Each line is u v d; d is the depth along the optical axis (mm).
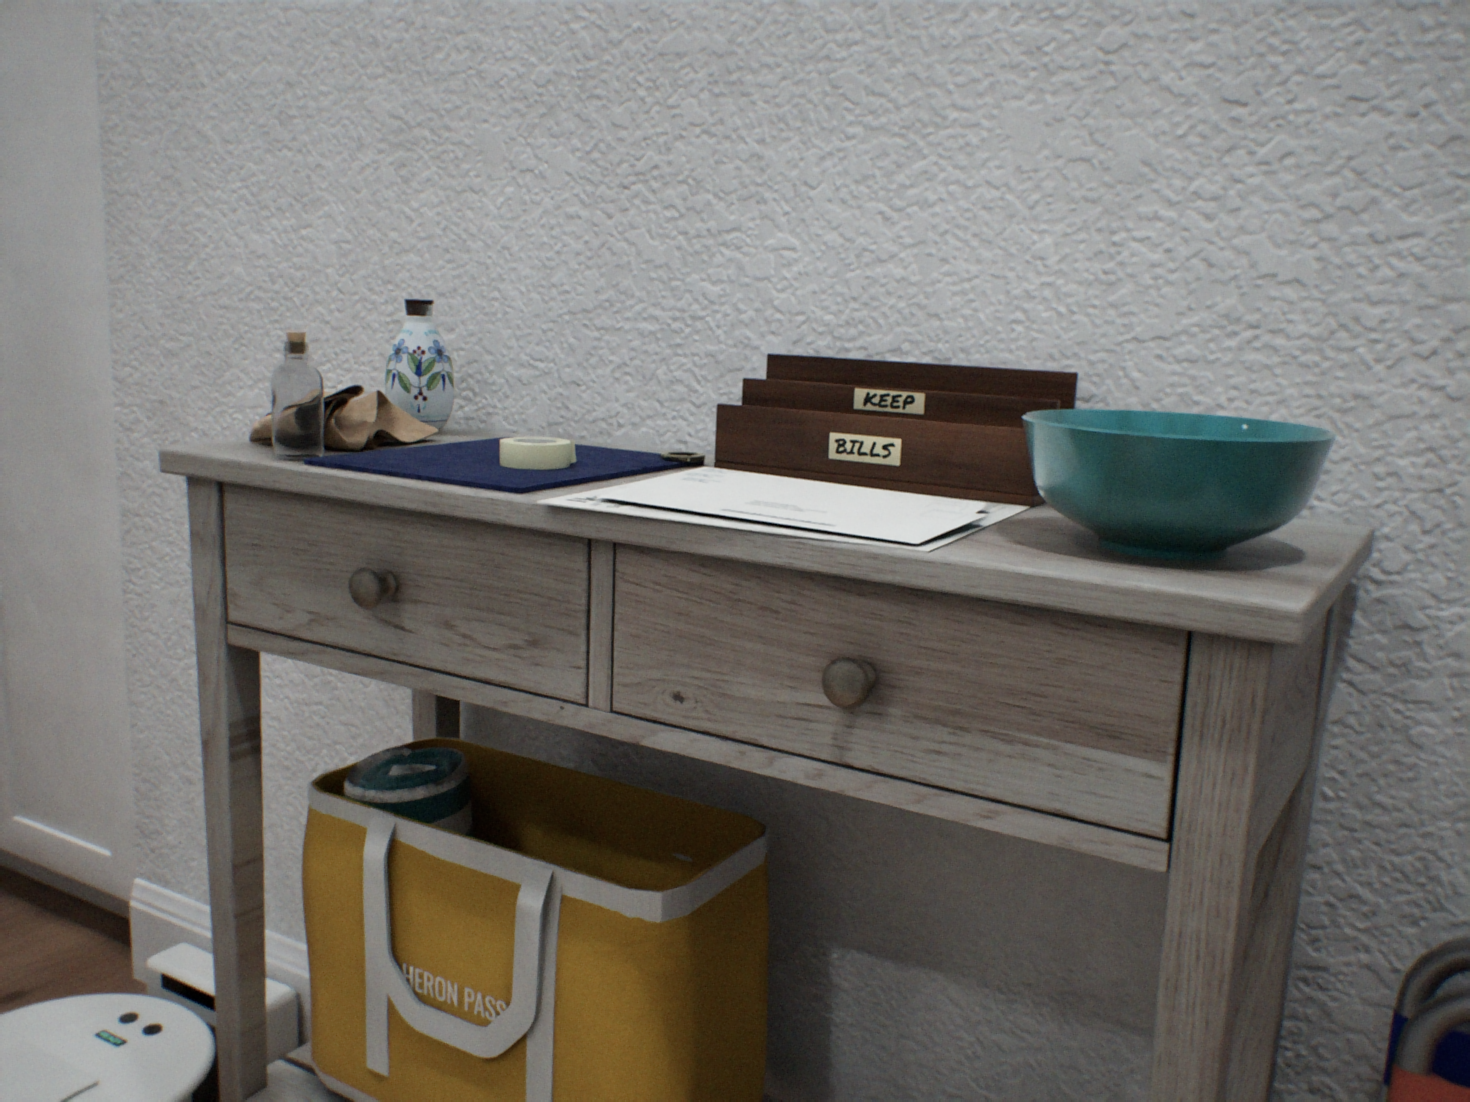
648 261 1236
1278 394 972
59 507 1797
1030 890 1129
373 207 1404
